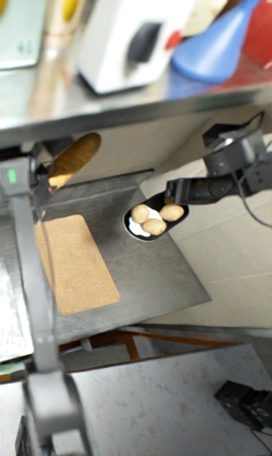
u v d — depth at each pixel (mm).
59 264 749
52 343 265
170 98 241
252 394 595
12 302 682
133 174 801
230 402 609
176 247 785
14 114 226
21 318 674
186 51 255
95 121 244
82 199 871
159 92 246
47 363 261
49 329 268
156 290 717
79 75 258
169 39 208
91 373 676
